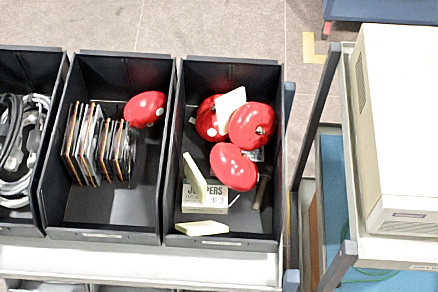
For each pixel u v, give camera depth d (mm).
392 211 782
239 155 992
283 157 930
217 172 987
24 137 1127
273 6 2188
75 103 1067
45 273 964
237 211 1044
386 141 833
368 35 950
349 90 1022
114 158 995
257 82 1092
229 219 1035
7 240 1011
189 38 2089
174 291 1332
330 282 958
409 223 815
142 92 1145
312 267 1398
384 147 827
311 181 1572
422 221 806
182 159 1104
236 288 960
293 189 1578
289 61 2034
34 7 2166
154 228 1015
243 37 2096
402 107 868
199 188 982
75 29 2105
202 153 1112
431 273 1130
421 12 1993
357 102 969
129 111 1022
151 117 1059
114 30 2106
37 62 1082
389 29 958
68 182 1050
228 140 1130
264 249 954
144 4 2183
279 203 929
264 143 1054
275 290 956
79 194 1059
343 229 1177
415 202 777
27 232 958
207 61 1044
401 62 918
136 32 2102
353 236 875
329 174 1252
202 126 1084
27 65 1092
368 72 905
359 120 946
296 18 2154
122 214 1037
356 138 965
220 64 1050
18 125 1007
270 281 977
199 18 2146
